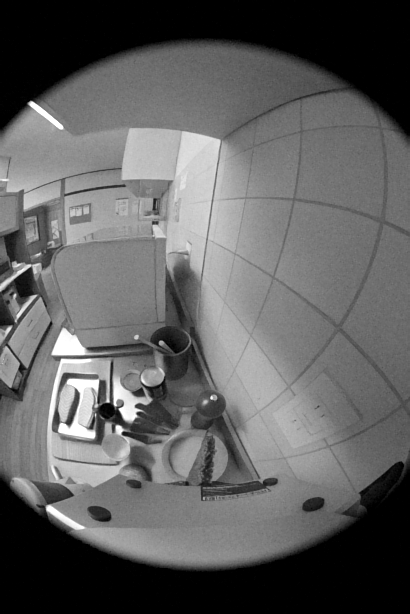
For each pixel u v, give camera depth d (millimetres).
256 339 217
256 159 150
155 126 151
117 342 474
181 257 633
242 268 237
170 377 423
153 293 423
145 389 315
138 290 401
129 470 169
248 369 238
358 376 73
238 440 255
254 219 191
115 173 2086
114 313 411
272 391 180
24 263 828
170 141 586
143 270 375
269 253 176
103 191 2225
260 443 190
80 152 902
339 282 95
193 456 233
